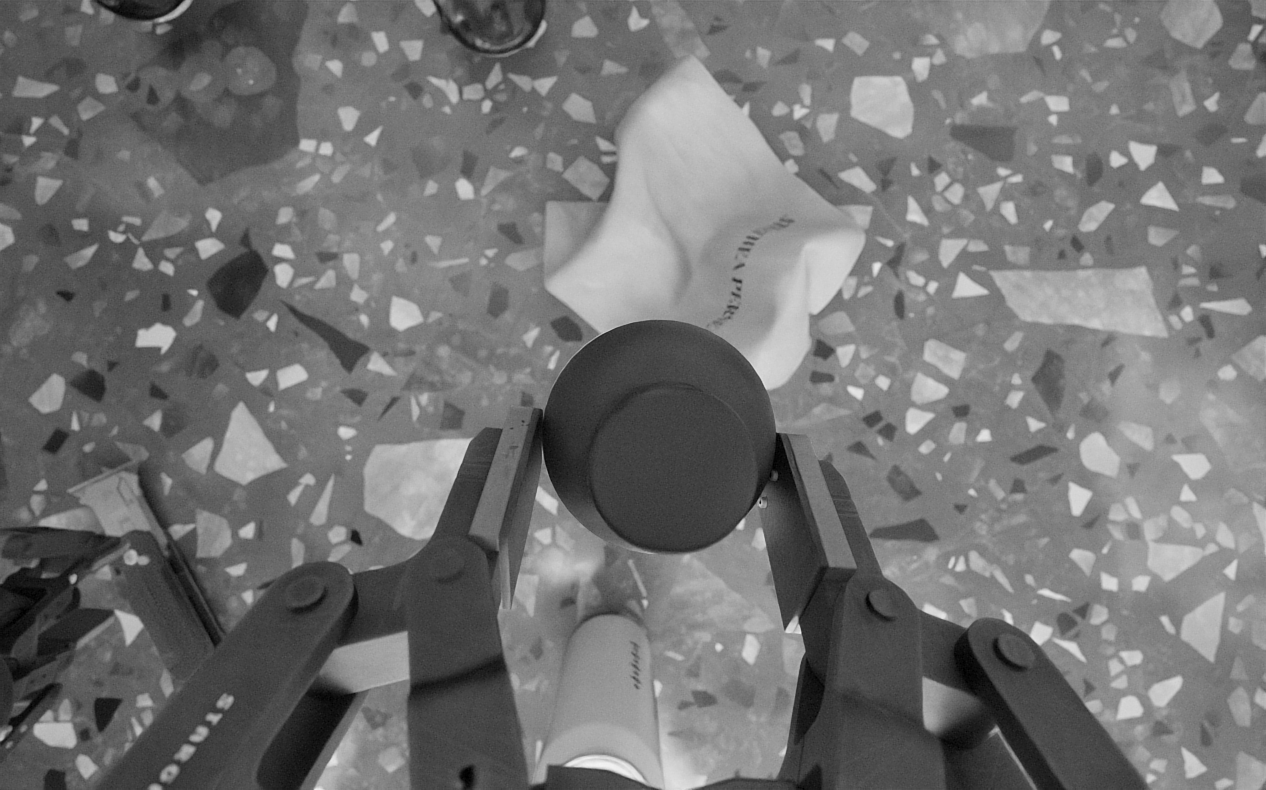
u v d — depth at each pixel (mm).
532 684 413
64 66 440
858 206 438
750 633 417
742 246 397
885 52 447
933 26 448
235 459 422
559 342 430
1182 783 412
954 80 446
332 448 423
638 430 78
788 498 110
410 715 61
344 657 78
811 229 387
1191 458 428
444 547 85
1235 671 418
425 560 83
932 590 420
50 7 443
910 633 82
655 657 415
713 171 416
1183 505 425
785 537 110
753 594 419
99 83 440
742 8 448
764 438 106
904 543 422
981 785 84
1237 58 449
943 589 420
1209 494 426
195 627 394
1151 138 444
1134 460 427
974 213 439
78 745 408
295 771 76
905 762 63
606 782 64
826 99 444
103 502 404
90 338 427
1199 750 414
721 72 444
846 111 443
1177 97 446
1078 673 417
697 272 431
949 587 420
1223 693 417
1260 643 419
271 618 73
